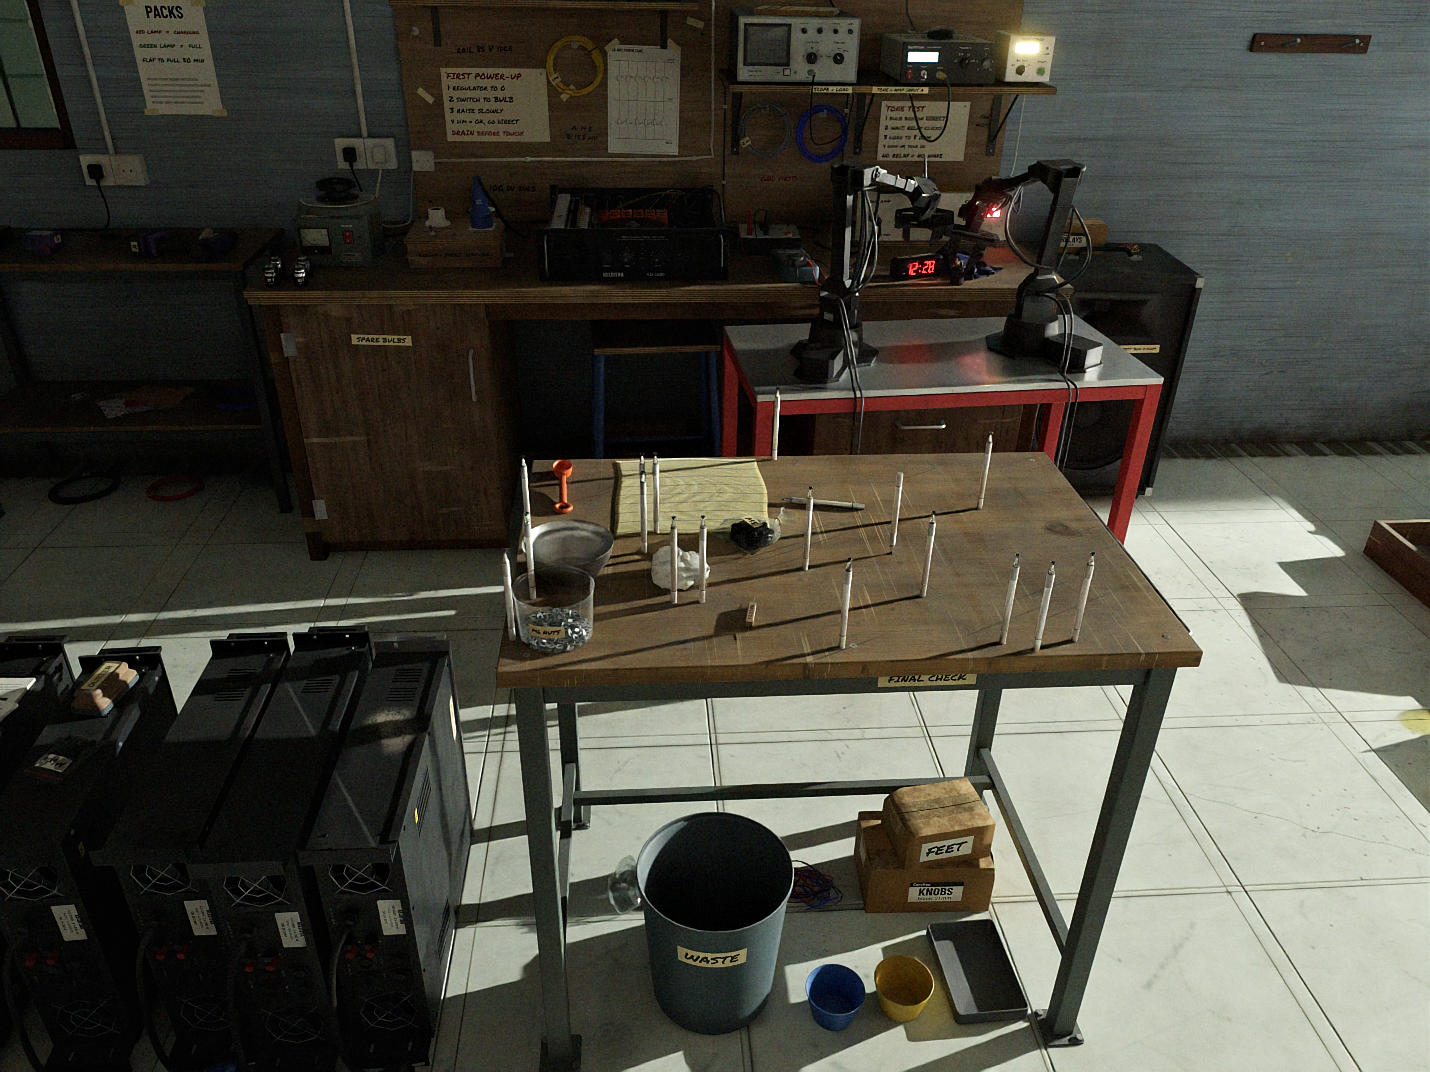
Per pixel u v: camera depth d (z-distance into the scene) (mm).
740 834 1914
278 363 2888
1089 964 1768
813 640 1439
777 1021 1876
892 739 2536
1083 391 2509
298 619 2929
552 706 2622
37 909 1631
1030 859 1986
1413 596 3129
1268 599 3102
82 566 3148
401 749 1764
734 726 2568
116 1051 1775
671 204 3195
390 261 3007
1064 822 2309
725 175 3412
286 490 3422
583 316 2895
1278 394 3965
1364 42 3351
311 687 1903
